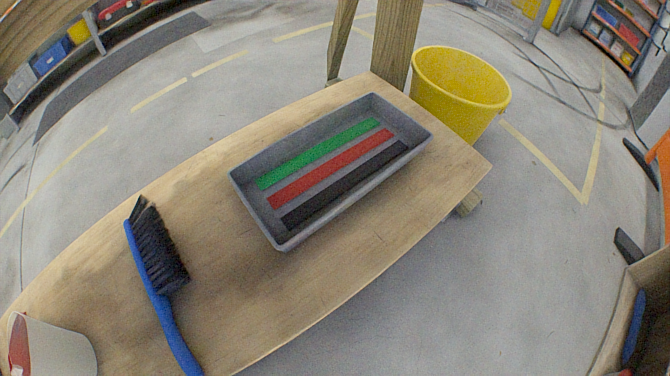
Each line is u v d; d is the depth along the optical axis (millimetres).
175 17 1494
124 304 274
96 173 649
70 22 1059
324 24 1181
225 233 351
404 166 421
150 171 654
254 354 261
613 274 450
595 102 1000
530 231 558
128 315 265
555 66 1174
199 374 224
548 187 637
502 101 557
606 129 855
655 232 498
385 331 447
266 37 1102
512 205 603
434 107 565
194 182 399
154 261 286
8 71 74
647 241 484
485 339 420
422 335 438
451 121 564
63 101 970
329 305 300
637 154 723
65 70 1316
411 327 449
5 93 709
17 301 200
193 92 862
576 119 859
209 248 337
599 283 445
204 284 307
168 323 251
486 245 543
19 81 746
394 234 355
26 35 75
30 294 226
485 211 594
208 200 381
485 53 1100
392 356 417
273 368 401
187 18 1410
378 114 485
